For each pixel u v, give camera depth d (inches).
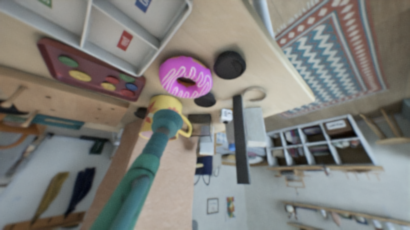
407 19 41.50
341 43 46.17
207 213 102.89
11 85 11.81
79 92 12.84
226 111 16.11
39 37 8.88
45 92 12.49
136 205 2.65
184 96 11.48
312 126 104.27
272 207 117.38
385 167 85.34
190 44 8.67
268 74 10.95
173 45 8.77
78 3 7.04
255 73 10.84
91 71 10.89
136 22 7.56
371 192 85.79
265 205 121.61
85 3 7.01
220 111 16.52
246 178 9.93
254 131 14.45
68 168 134.58
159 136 4.71
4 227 110.05
